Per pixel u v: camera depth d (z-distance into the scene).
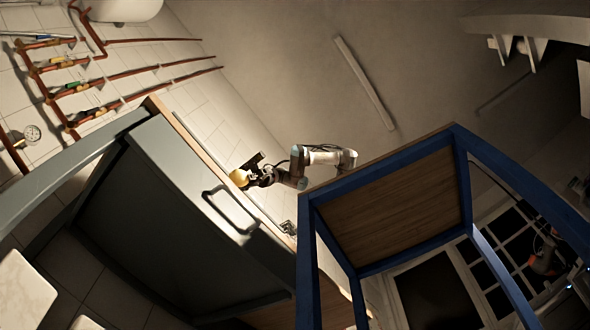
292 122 2.571
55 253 0.421
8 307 0.116
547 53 0.802
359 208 0.622
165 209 0.452
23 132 0.407
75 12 0.798
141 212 0.459
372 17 2.041
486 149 0.383
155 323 0.578
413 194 0.601
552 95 2.210
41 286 0.176
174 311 0.641
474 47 2.082
